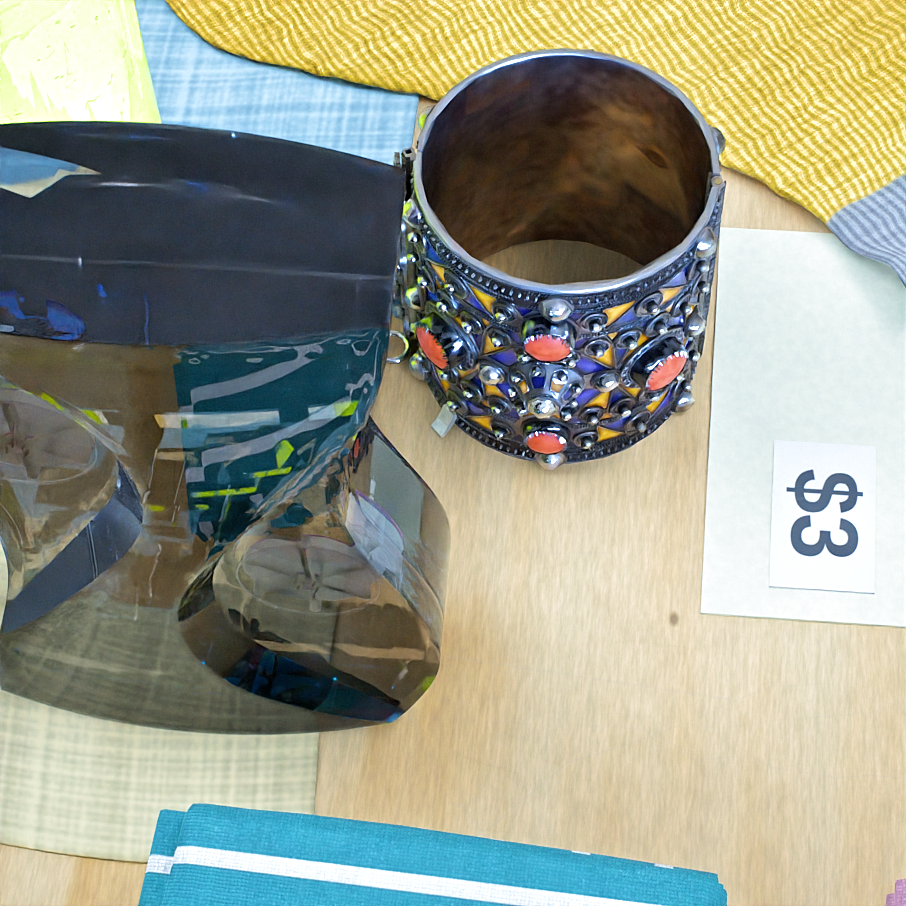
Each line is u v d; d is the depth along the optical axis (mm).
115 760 492
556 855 434
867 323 542
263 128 576
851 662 499
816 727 492
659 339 496
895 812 482
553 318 473
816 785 486
